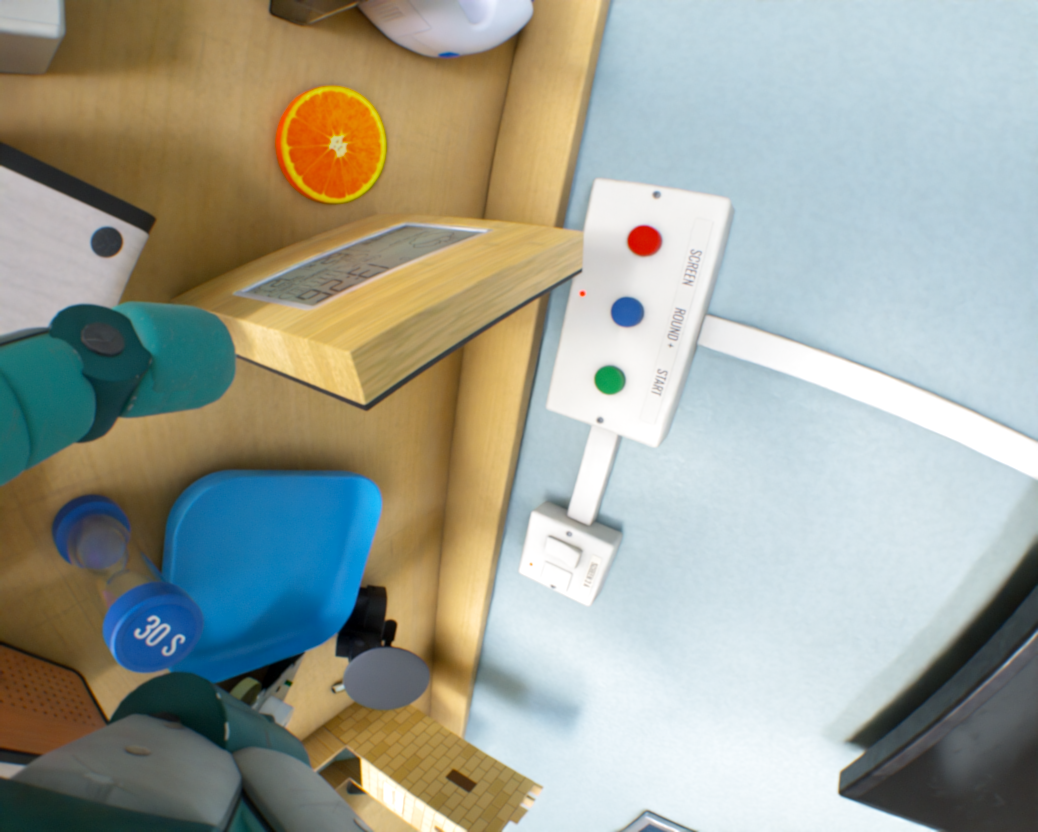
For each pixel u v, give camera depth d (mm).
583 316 330
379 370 138
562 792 691
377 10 157
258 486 278
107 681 211
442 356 161
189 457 227
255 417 258
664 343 307
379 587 421
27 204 67
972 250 199
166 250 167
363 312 143
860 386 262
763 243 274
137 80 111
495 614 574
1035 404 208
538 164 308
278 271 189
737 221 277
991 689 224
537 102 284
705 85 240
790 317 286
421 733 485
